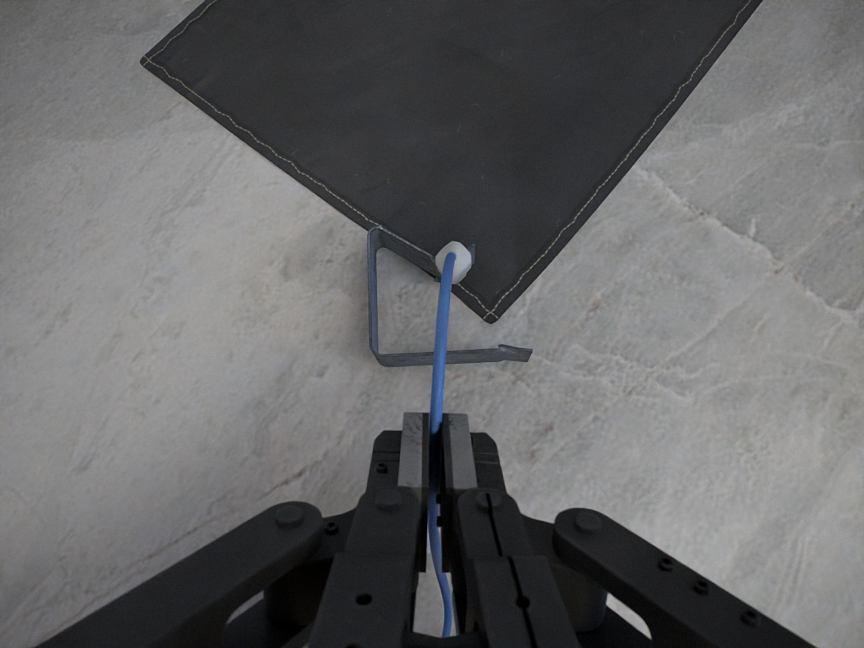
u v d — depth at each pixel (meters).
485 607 0.085
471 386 0.293
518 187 0.323
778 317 0.297
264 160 0.335
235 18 0.364
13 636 0.268
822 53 0.341
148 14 0.369
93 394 0.299
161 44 0.361
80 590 0.272
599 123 0.332
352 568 0.091
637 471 0.278
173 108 0.348
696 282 0.304
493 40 0.352
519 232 0.315
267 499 0.281
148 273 0.318
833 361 0.289
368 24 0.359
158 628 0.085
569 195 0.320
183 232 0.324
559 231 0.314
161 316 0.310
